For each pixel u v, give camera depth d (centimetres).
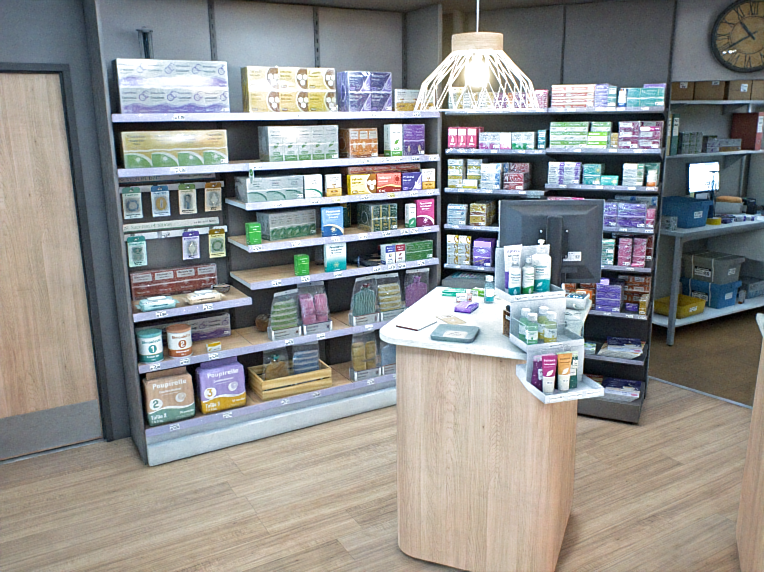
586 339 442.3
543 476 254.2
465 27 438.5
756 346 539.9
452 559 274.9
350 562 284.8
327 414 414.0
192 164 347.7
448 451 264.3
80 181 358.5
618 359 405.7
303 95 370.2
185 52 369.5
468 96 409.4
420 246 428.8
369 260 430.4
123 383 391.4
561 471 267.2
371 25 421.2
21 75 340.9
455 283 433.4
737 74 381.4
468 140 415.5
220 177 392.2
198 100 342.9
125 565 284.6
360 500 330.6
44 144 352.1
